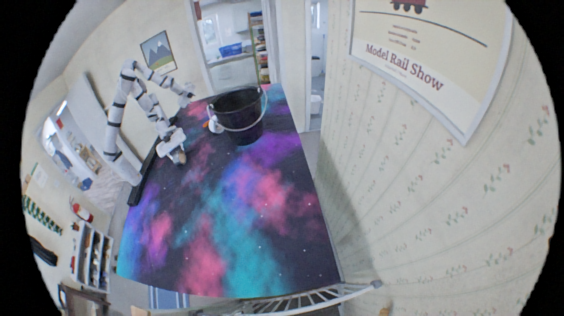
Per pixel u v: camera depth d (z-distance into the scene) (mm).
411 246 362
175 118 1194
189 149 926
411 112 312
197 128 1077
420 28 176
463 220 189
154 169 834
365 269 686
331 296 1170
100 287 631
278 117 1073
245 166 803
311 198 670
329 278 461
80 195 838
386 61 332
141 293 870
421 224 325
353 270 853
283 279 469
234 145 913
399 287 393
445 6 84
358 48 427
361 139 596
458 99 168
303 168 776
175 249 523
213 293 425
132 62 477
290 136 934
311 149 2096
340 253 1091
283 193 693
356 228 770
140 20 607
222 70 3040
